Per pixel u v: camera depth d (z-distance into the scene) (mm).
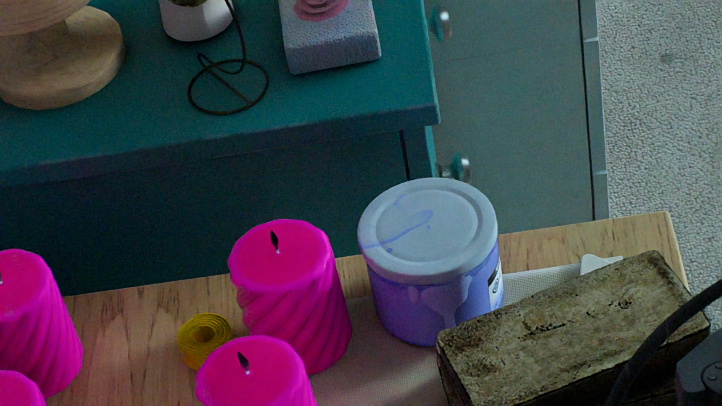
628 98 2491
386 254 1192
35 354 1217
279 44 1336
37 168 1283
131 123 1296
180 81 1322
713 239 2275
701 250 2264
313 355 1213
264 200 1336
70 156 1280
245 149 1282
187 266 1382
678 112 2455
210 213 1343
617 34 2594
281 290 1167
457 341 1136
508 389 1104
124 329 1287
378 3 1354
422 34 1319
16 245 1355
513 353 1124
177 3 1257
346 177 1324
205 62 1334
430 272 1173
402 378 1213
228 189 1326
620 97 2495
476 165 1975
